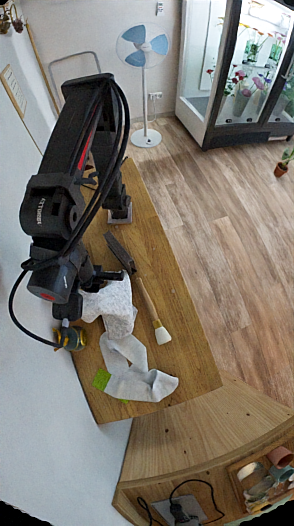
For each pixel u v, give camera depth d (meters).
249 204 1.603
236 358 1.203
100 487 0.259
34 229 0.225
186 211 1.587
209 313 1.319
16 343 0.316
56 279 0.244
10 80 0.488
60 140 0.233
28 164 0.645
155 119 2.018
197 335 0.543
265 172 1.731
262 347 1.214
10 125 0.516
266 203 1.606
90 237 0.655
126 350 0.532
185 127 1.873
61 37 0.880
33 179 0.220
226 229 1.526
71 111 0.240
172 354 0.528
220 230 1.524
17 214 0.487
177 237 1.513
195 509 0.241
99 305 0.451
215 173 1.720
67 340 0.439
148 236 0.650
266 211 1.578
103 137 0.363
